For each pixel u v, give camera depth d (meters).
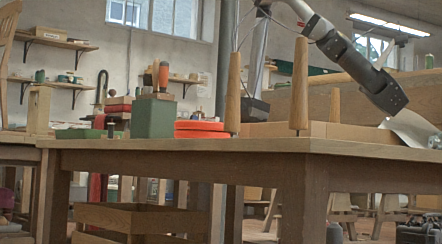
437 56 10.196
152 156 1.859
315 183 1.331
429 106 2.012
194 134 1.676
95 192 3.694
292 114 1.355
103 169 2.105
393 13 9.558
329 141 1.296
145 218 2.046
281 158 1.412
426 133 1.807
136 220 2.026
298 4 1.839
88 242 2.240
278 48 8.136
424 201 7.049
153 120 1.866
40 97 3.468
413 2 8.961
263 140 1.378
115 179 6.157
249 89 1.897
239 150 1.441
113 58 6.719
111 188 6.095
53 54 6.322
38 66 6.225
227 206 2.814
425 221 2.694
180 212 2.127
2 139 3.303
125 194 3.722
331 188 1.393
